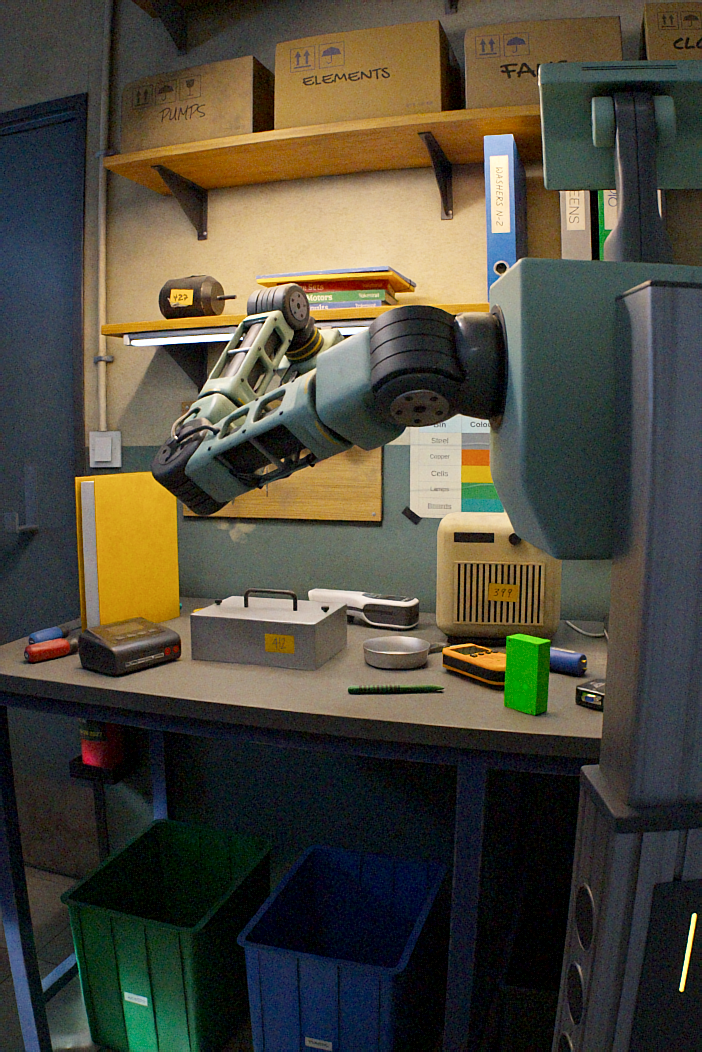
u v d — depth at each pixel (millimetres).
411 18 1631
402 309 816
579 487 735
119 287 1921
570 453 731
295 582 1864
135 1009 1490
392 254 1710
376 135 1472
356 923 1719
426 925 1529
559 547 742
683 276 710
